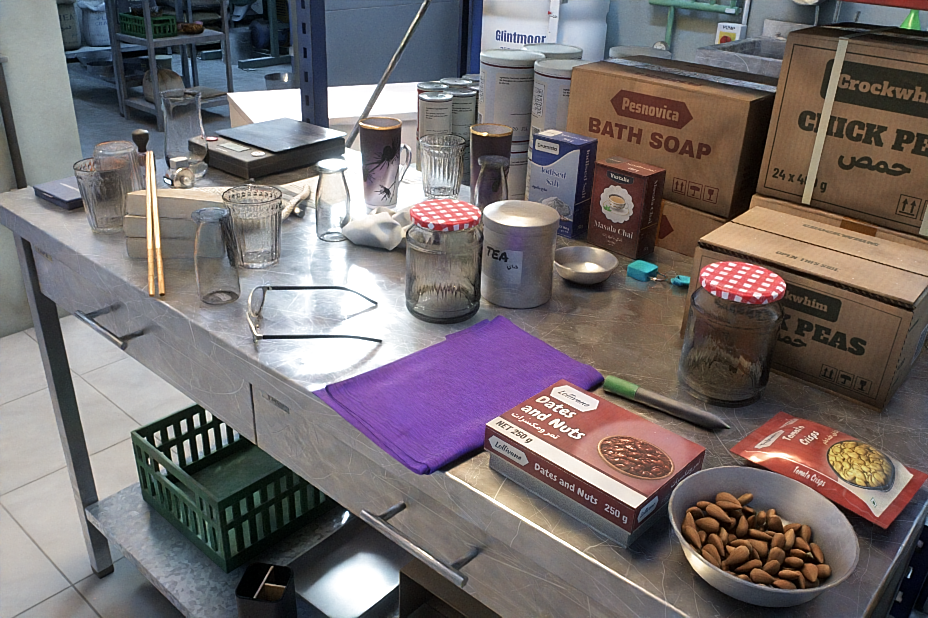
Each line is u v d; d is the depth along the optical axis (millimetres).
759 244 913
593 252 1157
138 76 5262
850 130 1061
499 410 812
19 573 1715
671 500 646
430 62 3585
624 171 1160
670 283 1124
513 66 1532
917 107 997
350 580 1476
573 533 670
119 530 1565
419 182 1479
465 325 991
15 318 2622
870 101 1032
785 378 908
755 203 1182
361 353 920
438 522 820
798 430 756
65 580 1705
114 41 4909
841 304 840
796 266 860
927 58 975
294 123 1650
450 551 823
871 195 1069
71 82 6053
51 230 1210
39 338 1454
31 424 2194
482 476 732
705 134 1207
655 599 611
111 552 1784
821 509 654
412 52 3482
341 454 902
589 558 646
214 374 1047
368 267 1133
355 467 892
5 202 1309
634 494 644
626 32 3533
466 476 731
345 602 1429
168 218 1112
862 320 831
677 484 681
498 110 1576
